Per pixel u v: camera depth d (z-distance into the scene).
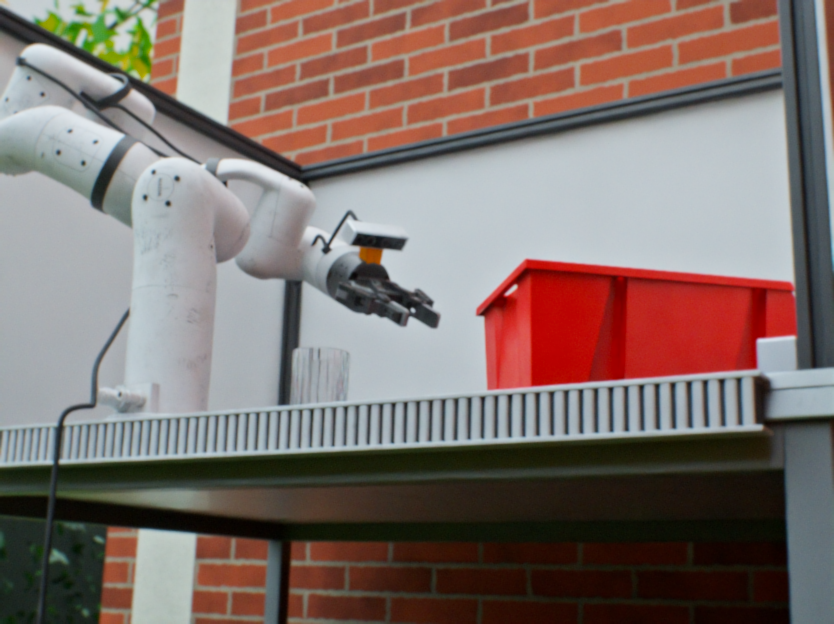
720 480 1.270
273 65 2.930
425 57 2.670
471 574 2.305
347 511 1.928
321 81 2.828
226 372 2.311
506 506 1.721
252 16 3.013
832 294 0.833
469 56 2.602
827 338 0.828
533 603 2.220
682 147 2.111
